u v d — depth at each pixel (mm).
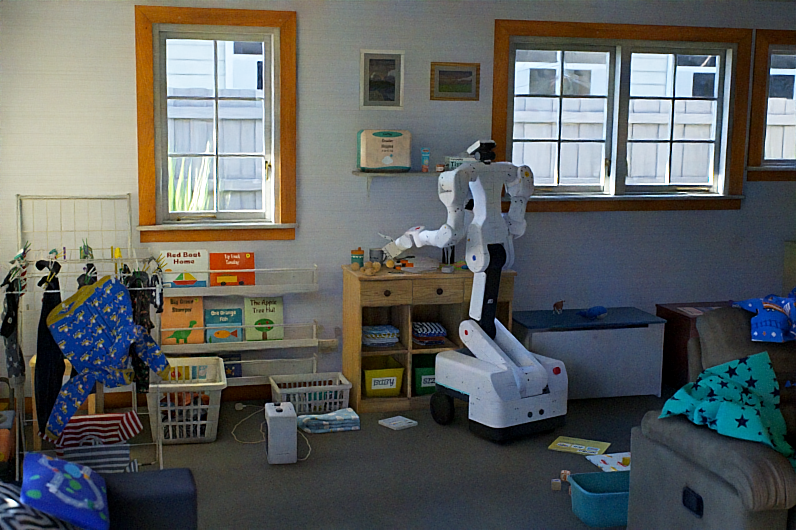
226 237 6055
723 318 4024
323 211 6199
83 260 4709
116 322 4016
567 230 6629
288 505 4642
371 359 6321
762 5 6758
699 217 6863
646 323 6339
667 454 3861
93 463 4398
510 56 6361
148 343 4121
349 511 4586
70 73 5718
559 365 5696
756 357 3902
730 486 3506
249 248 6115
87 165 5811
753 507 3370
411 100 6240
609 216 6692
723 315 4035
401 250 5973
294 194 6120
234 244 6089
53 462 2951
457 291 6027
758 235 6999
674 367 6643
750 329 4001
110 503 3054
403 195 6313
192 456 5250
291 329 6240
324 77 6084
